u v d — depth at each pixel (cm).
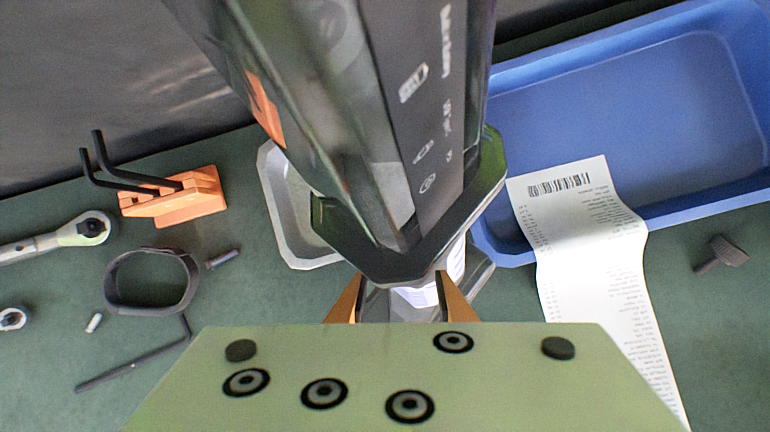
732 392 35.7
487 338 9.7
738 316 36.0
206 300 40.4
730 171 36.5
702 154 36.8
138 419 7.8
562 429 7.2
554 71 37.6
